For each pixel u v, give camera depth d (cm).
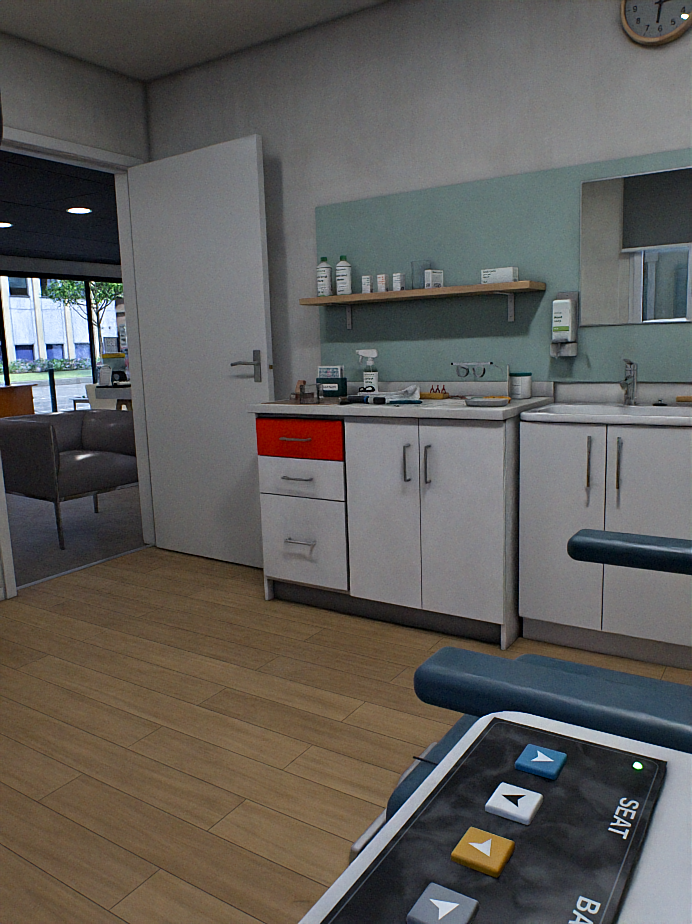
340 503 280.3
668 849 37.5
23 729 210.1
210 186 337.1
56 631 284.8
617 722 61.9
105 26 306.3
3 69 308.9
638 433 225.6
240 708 219.0
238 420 349.6
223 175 331.4
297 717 212.6
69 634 281.3
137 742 201.5
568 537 243.2
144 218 366.2
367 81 304.9
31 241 877.9
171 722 211.9
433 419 252.6
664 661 236.8
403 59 294.5
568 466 239.4
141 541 416.8
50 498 403.7
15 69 313.5
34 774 187.1
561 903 33.4
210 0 287.2
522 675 69.8
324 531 286.7
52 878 149.1
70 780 184.1
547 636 258.1
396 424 261.1
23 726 211.9
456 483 251.6
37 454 401.9
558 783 42.6
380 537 272.5
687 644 227.1
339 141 316.8
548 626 257.3
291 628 280.4
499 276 272.8
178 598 318.7
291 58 323.6
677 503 222.4
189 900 142.1
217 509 367.6
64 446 454.5
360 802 171.6
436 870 35.8
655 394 261.7
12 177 559.8
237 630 280.2
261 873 149.1
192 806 172.1
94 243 915.8
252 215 325.1
